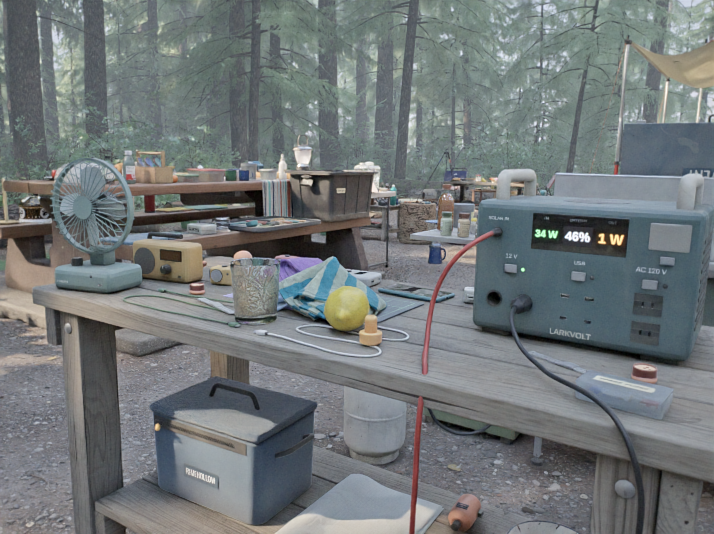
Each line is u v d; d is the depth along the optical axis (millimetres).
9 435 2352
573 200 998
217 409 1331
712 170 1804
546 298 948
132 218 1244
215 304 1145
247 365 1710
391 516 1290
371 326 927
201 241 3738
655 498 674
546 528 1190
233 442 1235
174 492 1359
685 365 875
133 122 15951
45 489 1984
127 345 3332
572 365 848
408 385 807
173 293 1265
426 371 820
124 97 25542
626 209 871
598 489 707
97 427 1325
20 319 3926
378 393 836
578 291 919
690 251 829
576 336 930
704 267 885
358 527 1250
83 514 1349
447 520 1287
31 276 4291
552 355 907
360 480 1401
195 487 1320
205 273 1487
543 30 23100
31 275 4289
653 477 672
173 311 1119
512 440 2373
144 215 4991
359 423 2142
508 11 23648
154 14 25620
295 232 4496
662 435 646
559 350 932
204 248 3764
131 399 2720
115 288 1247
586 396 709
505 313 988
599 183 1950
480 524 1275
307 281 1148
